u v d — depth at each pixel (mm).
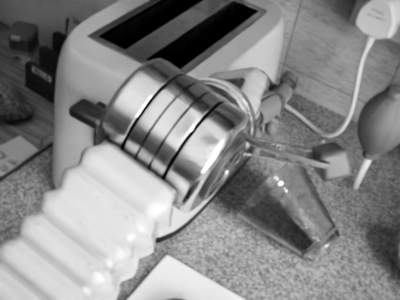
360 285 656
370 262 682
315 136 842
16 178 701
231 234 684
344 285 652
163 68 346
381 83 837
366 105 697
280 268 657
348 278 660
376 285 659
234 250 667
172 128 328
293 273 655
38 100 1039
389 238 715
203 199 351
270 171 774
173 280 614
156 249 652
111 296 328
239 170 753
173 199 332
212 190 360
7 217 656
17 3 1190
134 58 573
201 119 331
